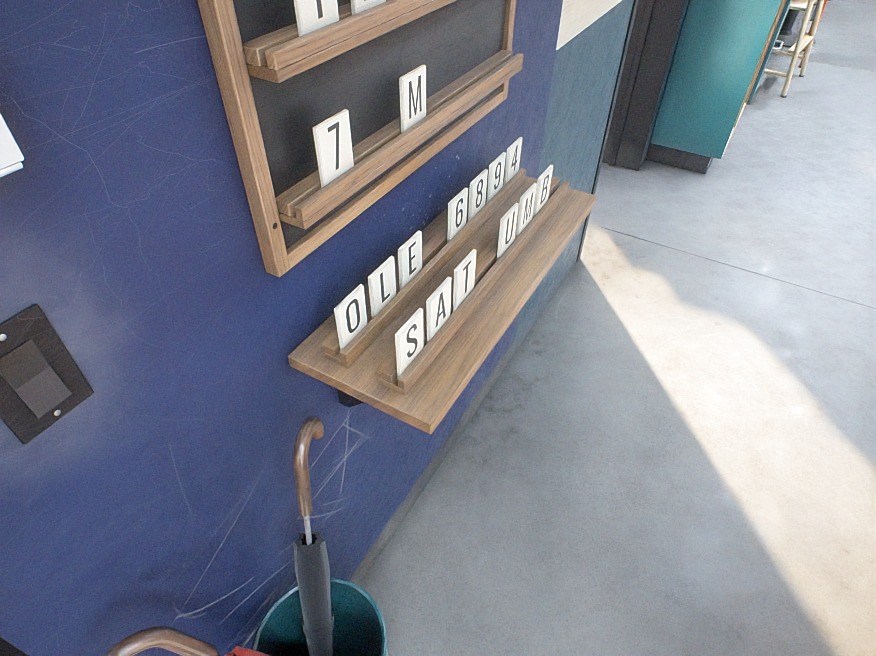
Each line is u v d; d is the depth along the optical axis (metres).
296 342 0.813
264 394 0.790
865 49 4.610
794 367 2.023
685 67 2.792
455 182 1.092
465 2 0.861
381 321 0.823
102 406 0.558
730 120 2.831
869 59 4.433
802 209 2.802
